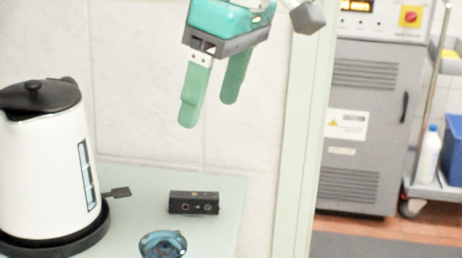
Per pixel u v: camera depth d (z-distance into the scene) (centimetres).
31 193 82.8
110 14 102.1
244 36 60.2
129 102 108.6
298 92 102.3
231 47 58.4
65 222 85.8
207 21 56.8
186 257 88.4
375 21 217.0
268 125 106.9
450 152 254.7
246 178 109.4
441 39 224.0
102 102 109.4
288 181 109.8
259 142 108.6
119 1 101.0
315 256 234.3
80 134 84.6
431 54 247.3
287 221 113.5
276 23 99.0
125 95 108.2
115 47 104.5
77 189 85.7
